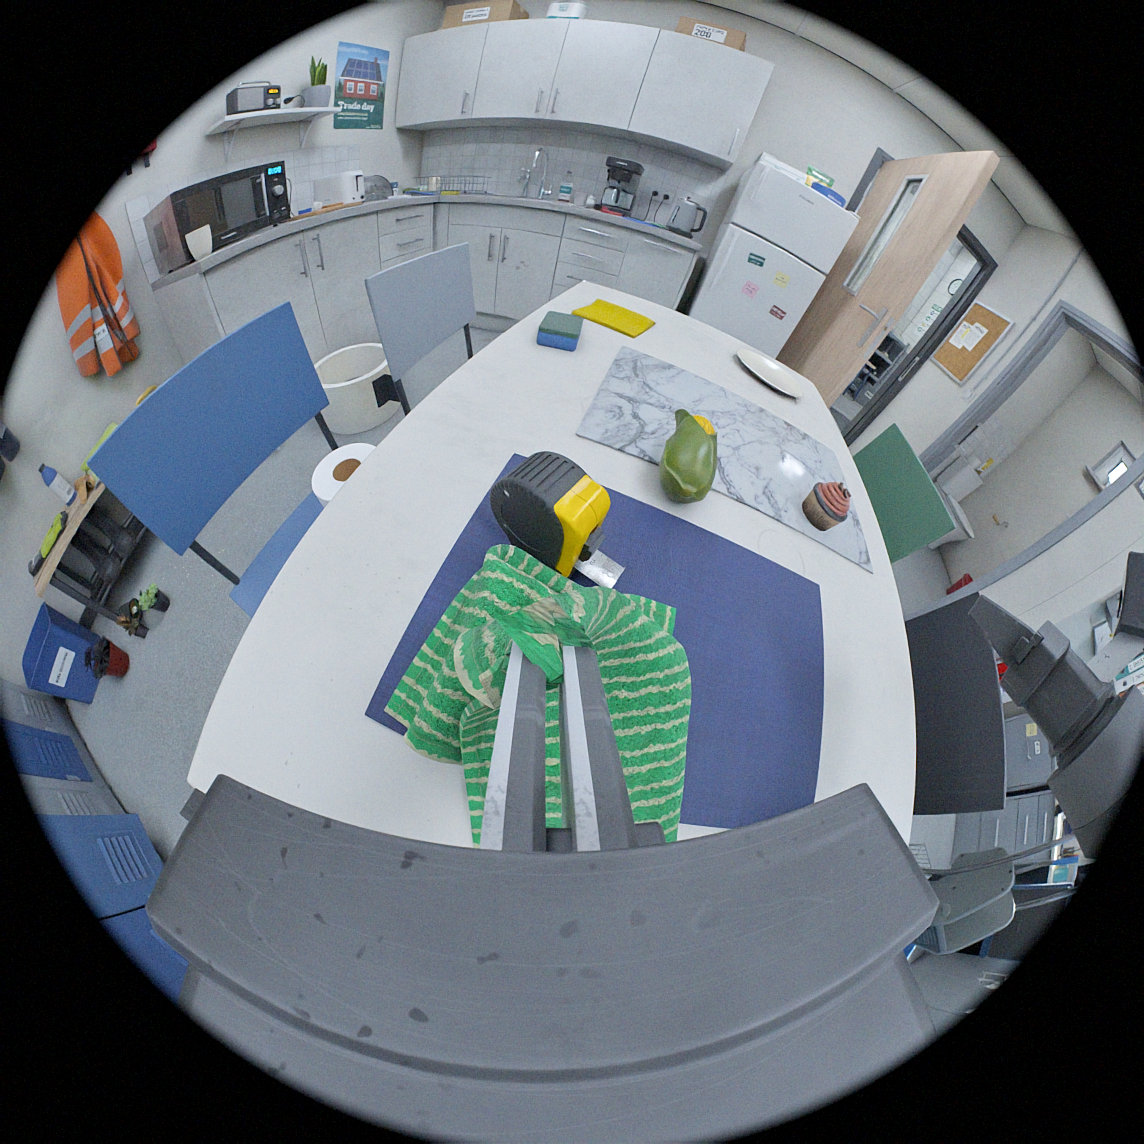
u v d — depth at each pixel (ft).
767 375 2.021
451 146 3.258
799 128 1.693
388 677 0.638
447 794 0.558
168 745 1.475
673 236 3.515
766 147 2.335
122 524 1.831
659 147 2.991
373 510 0.837
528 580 0.660
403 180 3.631
